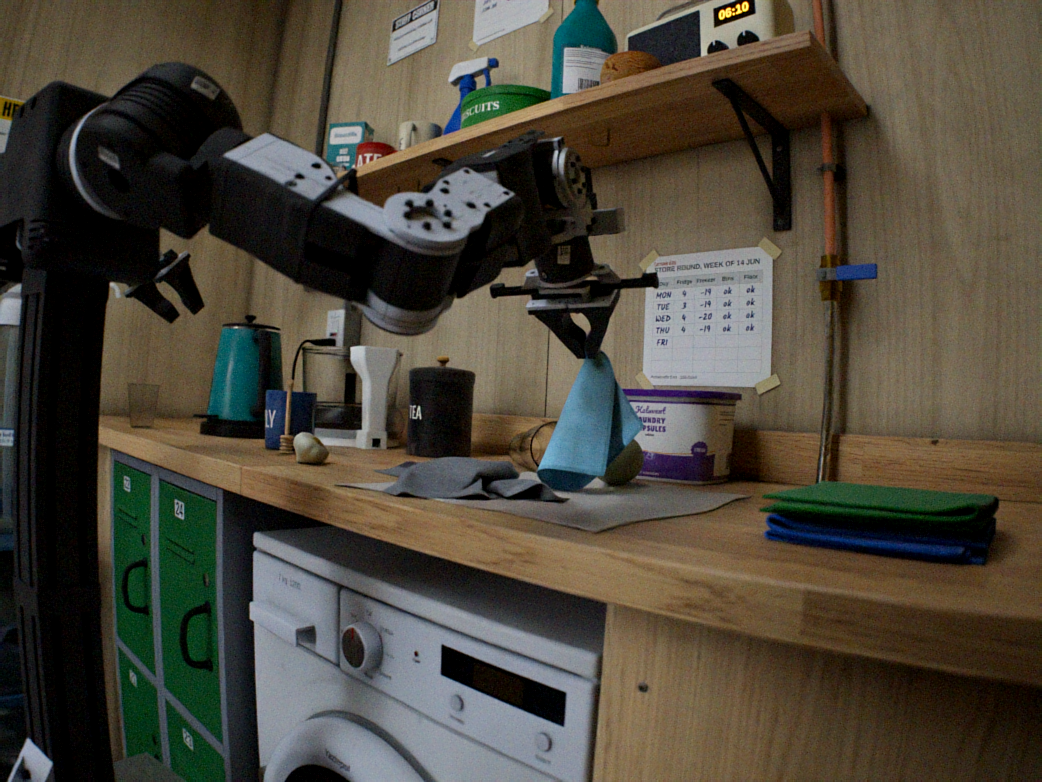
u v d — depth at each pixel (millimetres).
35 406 507
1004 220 731
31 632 510
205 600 926
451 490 681
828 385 842
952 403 768
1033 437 698
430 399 1105
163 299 922
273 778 763
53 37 1526
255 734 910
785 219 925
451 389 1109
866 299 850
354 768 645
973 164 757
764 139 957
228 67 1917
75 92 498
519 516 565
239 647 901
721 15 871
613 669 468
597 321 695
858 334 856
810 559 419
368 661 675
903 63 817
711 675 417
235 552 904
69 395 532
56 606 512
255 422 1272
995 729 298
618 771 457
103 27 1624
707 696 417
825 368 847
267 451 1018
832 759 357
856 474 828
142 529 1129
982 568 375
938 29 783
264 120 2019
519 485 657
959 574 364
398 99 1568
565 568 465
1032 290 707
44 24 1504
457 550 537
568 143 1054
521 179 543
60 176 478
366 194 1371
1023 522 544
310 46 1901
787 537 483
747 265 968
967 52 758
